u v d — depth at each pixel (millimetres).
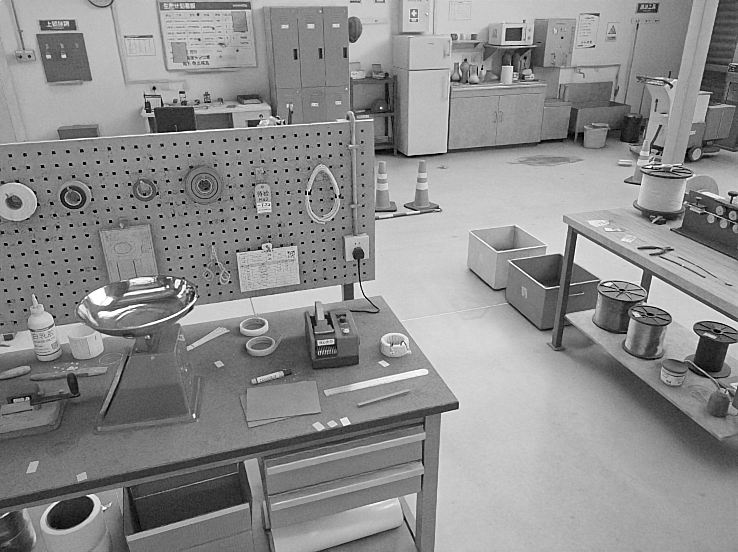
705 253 2595
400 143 7686
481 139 7800
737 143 7985
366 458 1666
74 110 6708
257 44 7022
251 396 1663
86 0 6323
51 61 6430
